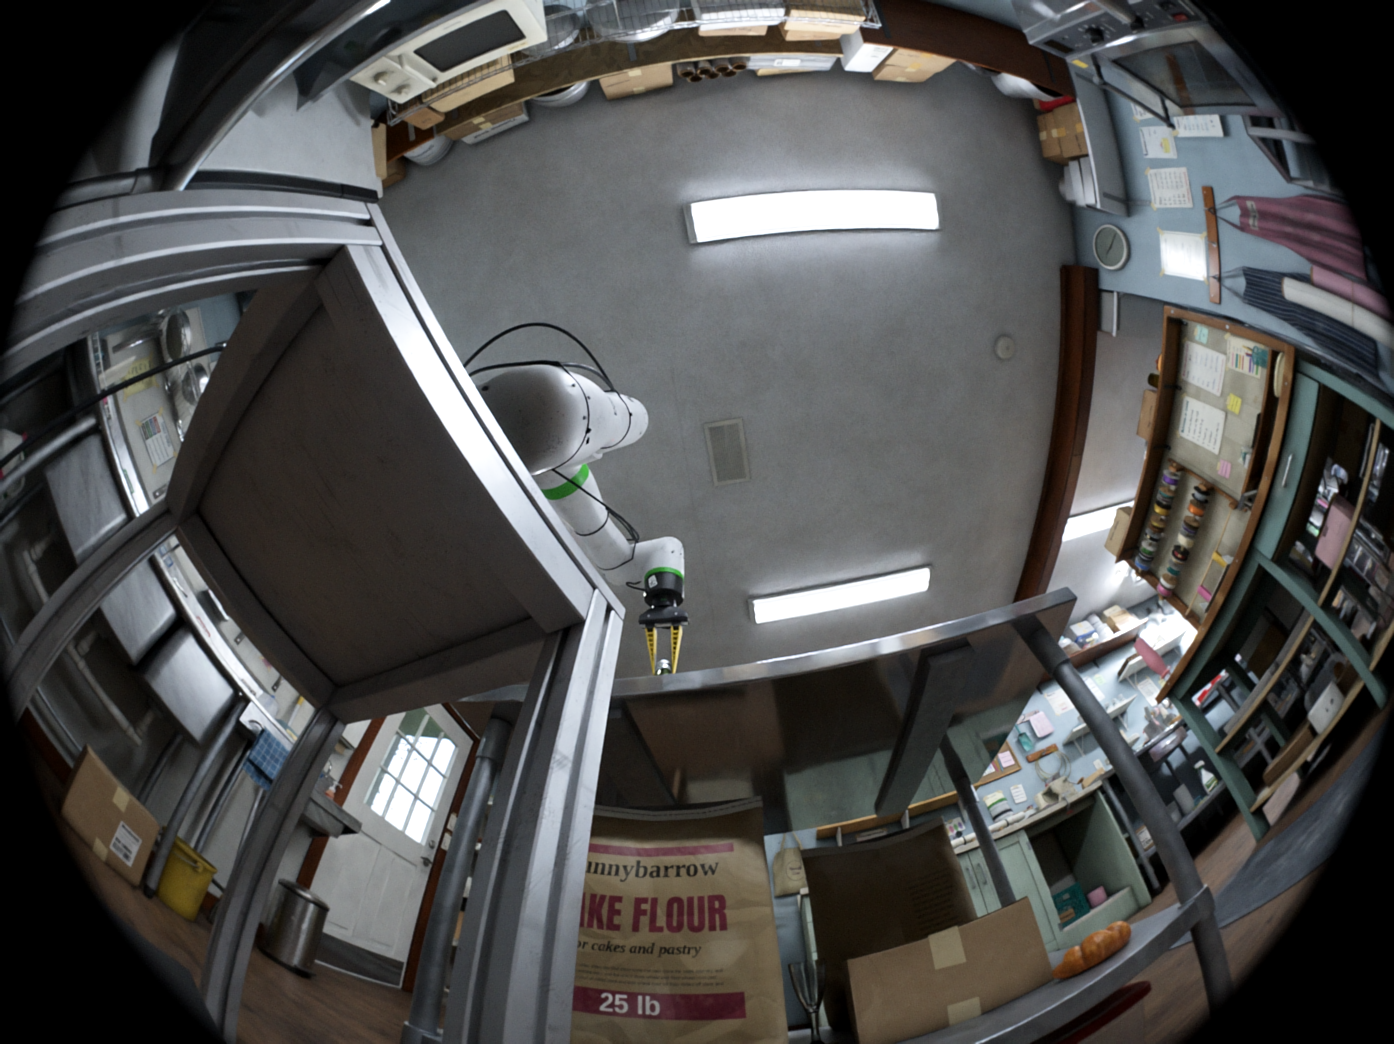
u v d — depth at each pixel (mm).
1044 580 2402
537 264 1635
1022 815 1450
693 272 1692
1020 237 1528
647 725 676
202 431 195
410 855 1655
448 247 1546
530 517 272
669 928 370
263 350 181
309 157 580
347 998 437
